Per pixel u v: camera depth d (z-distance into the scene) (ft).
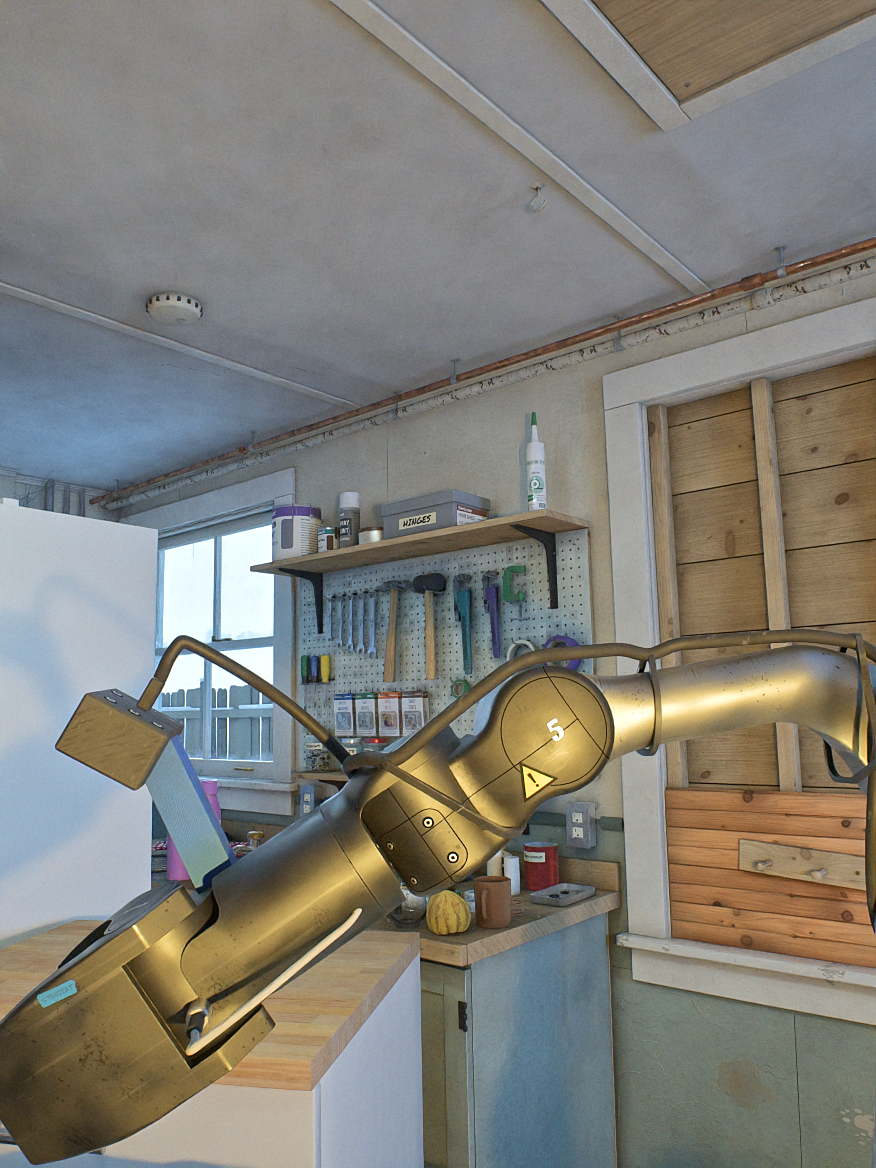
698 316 6.926
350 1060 4.085
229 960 1.328
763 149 5.202
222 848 1.482
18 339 7.639
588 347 7.594
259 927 1.340
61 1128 1.270
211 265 6.464
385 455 9.502
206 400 9.281
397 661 9.005
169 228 5.947
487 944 5.812
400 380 8.844
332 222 5.930
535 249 6.340
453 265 6.551
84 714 1.398
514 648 7.964
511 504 8.327
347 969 4.843
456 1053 5.753
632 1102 6.971
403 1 4.047
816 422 6.723
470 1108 5.666
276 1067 3.592
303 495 10.342
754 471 7.013
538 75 4.557
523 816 1.417
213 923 1.379
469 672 8.200
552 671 1.435
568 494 7.917
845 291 6.464
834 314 6.437
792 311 6.716
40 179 5.342
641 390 7.446
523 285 6.887
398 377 8.762
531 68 4.505
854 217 5.954
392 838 1.418
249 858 1.424
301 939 1.353
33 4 3.987
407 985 5.249
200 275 6.609
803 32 4.242
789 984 6.223
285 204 5.701
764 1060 6.335
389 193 5.606
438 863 1.392
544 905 6.727
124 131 4.921
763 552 6.907
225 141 5.041
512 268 6.613
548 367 7.854
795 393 6.850
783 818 6.422
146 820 6.944
